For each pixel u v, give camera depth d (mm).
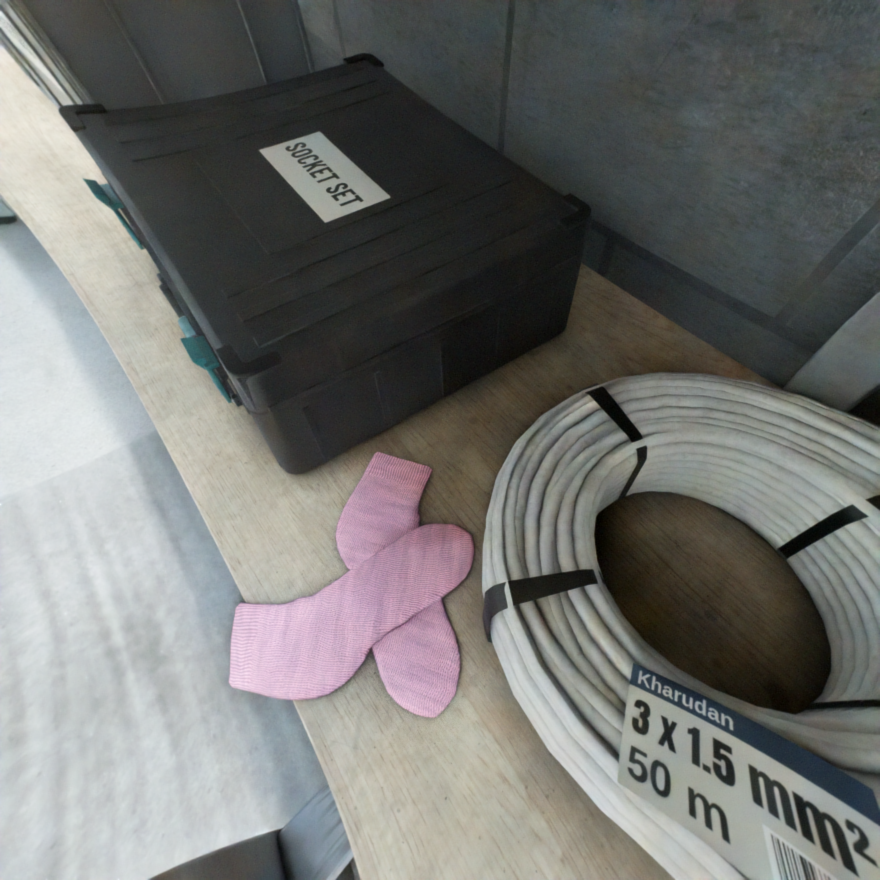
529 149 690
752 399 407
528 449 385
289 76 722
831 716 315
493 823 333
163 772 530
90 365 858
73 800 530
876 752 283
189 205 493
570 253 482
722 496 428
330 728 363
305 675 377
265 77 703
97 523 688
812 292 502
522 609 317
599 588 325
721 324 587
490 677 378
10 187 769
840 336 426
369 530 442
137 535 675
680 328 583
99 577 645
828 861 257
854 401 446
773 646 388
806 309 511
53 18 599
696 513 449
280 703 553
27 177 785
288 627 396
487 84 700
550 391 537
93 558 660
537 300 503
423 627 393
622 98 555
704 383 414
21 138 837
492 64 678
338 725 364
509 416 519
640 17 515
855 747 278
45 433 778
